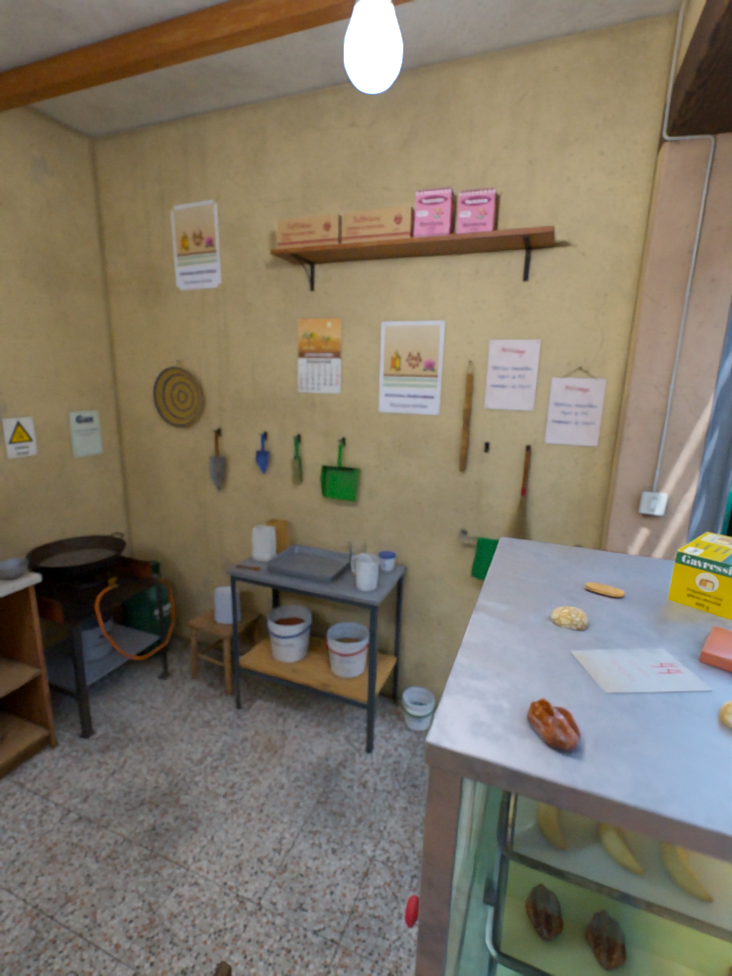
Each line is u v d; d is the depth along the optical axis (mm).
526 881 690
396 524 2454
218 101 2271
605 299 1908
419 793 2072
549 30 1755
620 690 578
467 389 2142
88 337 2778
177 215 2562
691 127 1528
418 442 2320
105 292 2848
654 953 607
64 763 2187
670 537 1862
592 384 1983
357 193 2186
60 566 2273
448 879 525
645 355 1769
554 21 1710
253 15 1620
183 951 1493
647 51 1705
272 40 1842
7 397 2404
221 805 1994
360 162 2153
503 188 1962
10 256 2347
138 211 2652
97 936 1527
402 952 1503
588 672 613
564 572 926
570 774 456
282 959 1478
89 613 2322
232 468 2773
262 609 2906
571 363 2000
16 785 2067
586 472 2065
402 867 1761
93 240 2742
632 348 1820
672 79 1552
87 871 1722
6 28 1809
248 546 2847
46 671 2437
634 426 1830
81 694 2286
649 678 602
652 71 1711
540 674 608
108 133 2607
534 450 2127
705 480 1842
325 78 2073
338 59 1945
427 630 2513
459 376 2183
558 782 449
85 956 1474
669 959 601
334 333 2360
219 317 2596
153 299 2737
